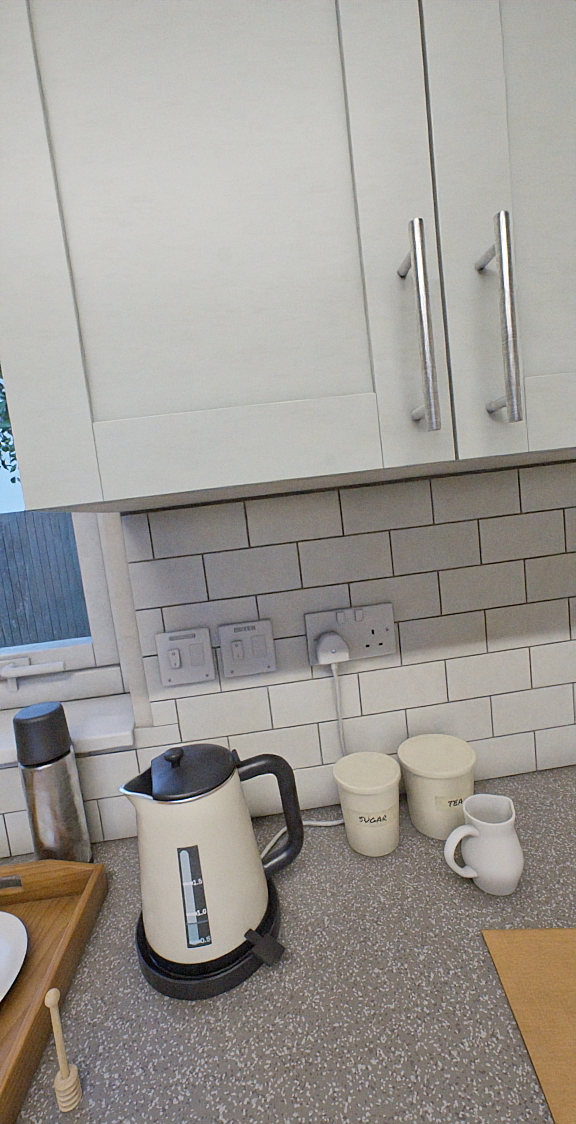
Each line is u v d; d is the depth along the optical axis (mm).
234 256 412
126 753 759
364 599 764
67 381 404
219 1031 468
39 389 403
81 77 390
